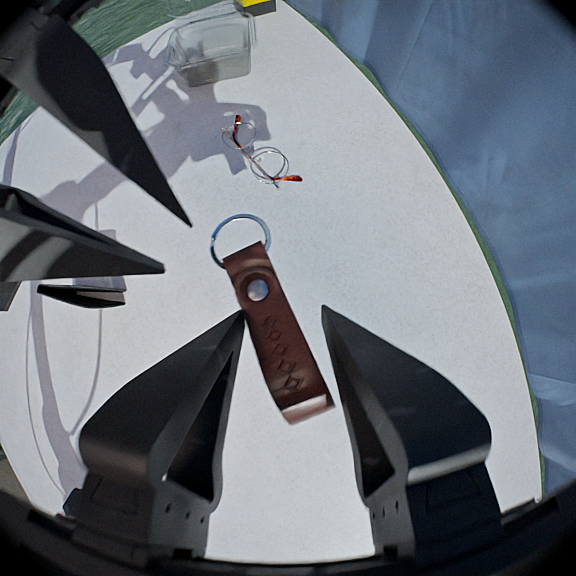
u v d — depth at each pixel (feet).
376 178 1.031
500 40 0.411
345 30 0.981
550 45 0.283
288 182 1.036
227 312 0.990
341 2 0.842
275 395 0.304
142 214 1.041
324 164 1.042
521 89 0.455
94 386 0.969
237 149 1.017
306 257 1.004
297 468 0.921
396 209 1.016
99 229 1.042
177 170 1.057
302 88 1.089
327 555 0.860
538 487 0.841
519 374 0.928
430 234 1.003
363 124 1.060
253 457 0.930
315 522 0.887
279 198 1.030
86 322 0.999
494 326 0.956
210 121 1.080
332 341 0.310
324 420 0.941
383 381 0.189
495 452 0.891
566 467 0.671
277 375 0.310
